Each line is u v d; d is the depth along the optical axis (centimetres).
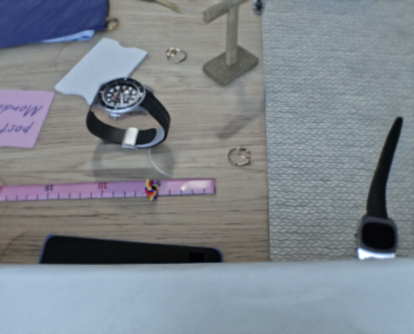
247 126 49.7
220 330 19.3
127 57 55.3
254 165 47.1
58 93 53.2
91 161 48.0
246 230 43.4
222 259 41.1
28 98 52.9
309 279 20.4
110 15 60.4
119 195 45.5
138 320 19.6
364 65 53.6
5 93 53.5
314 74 53.0
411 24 57.6
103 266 21.3
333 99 50.9
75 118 51.1
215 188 45.8
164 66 54.9
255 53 55.6
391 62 53.8
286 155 47.1
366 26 57.3
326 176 45.7
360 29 57.0
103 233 43.6
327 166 46.3
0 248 43.1
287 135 48.4
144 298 20.2
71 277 20.7
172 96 52.3
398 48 55.1
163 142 49.0
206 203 45.0
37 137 49.9
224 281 20.5
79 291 20.4
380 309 19.5
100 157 48.2
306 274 20.5
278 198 44.5
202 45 56.6
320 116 49.7
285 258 41.3
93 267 21.2
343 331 19.1
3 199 45.7
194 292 20.2
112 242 42.1
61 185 46.3
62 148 49.0
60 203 45.5
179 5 61.0
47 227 44.1
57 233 43.8
